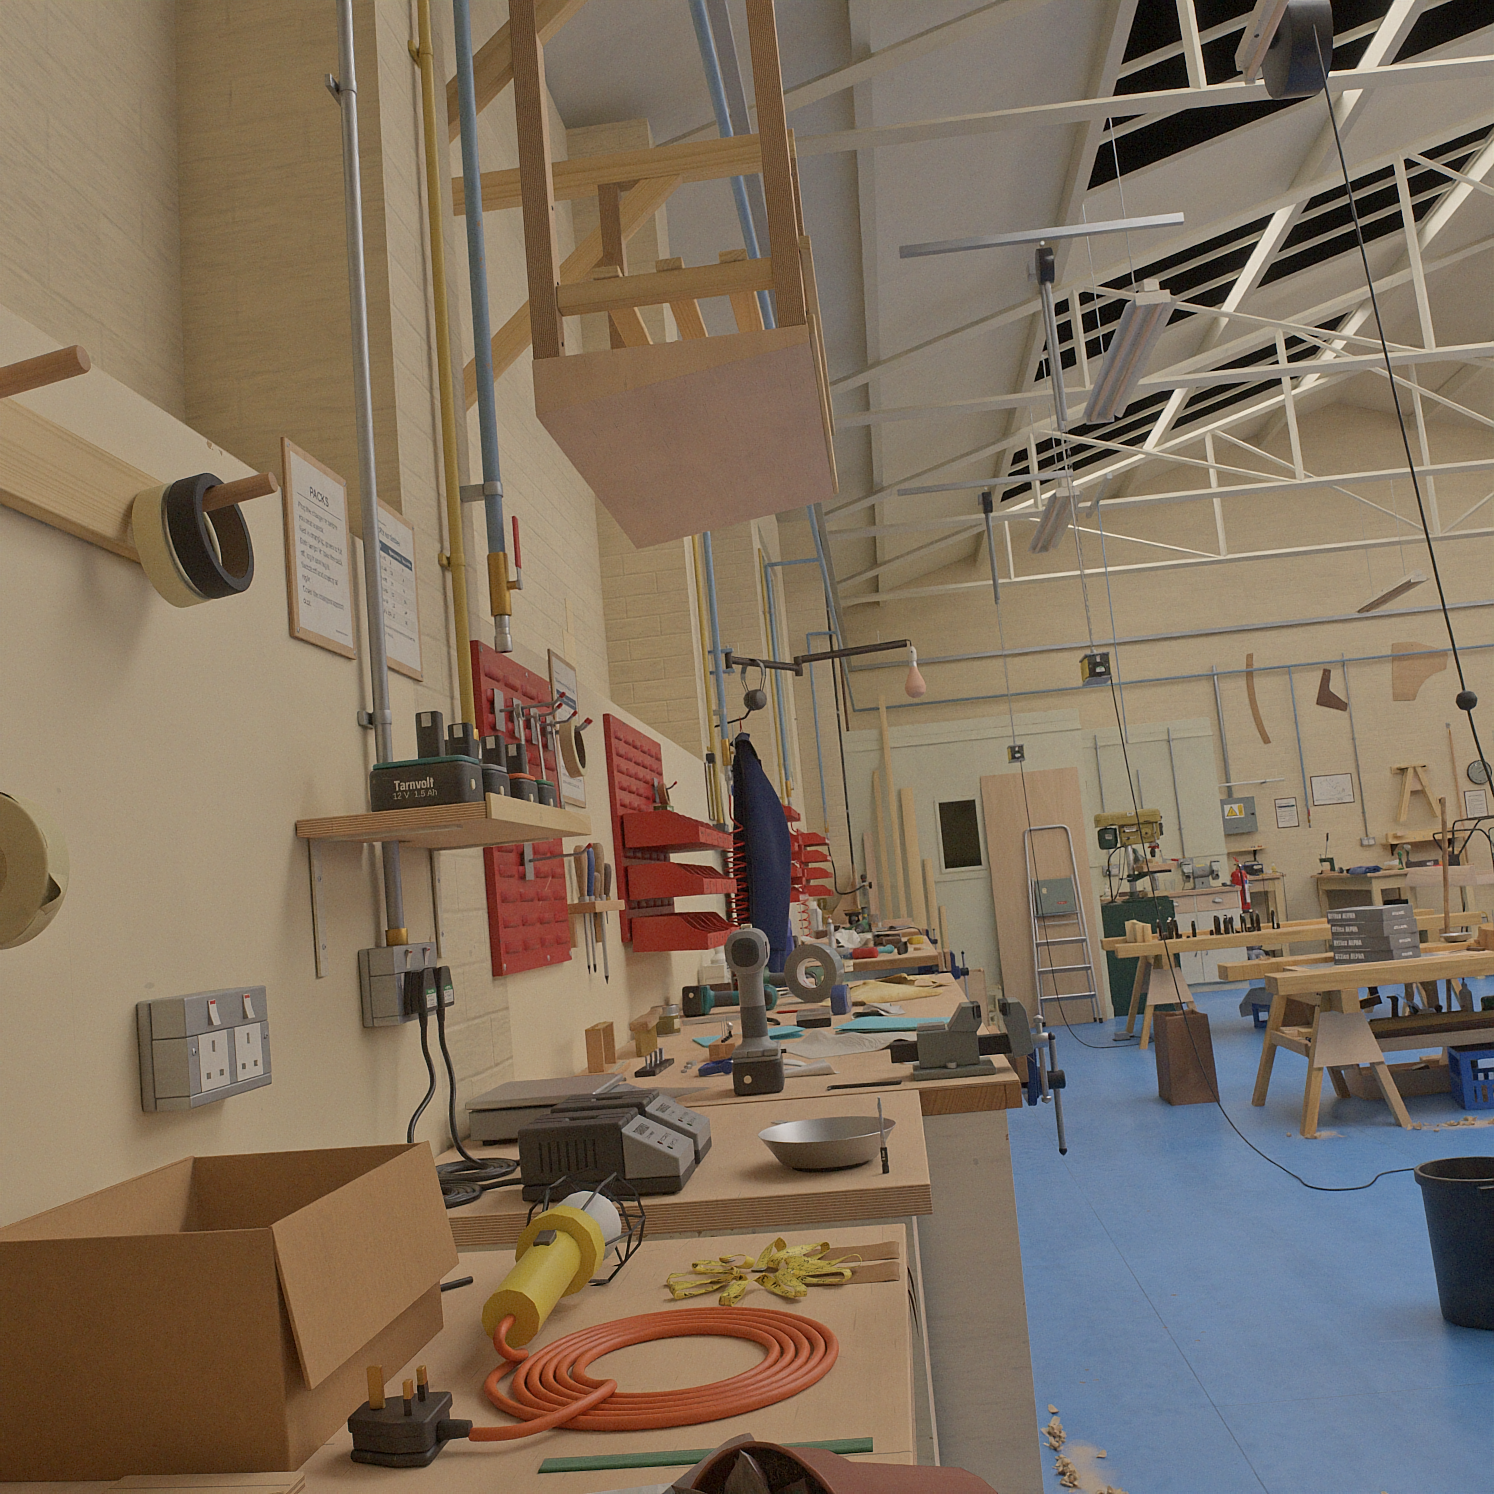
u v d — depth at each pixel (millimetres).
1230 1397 2992
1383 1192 4605
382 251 1895
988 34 5630
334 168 1914
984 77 5946
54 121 1623
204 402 1900
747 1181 1398
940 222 7167
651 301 2290
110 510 1075
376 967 1544
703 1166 1499
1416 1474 2511
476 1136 1757
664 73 5054
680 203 5986
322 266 1902
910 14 5288
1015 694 15343
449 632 2016
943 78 5828
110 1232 885
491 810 1397
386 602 1740
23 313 1530
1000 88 6087
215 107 1942
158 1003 1078
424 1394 753
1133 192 7741
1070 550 15505
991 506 9537
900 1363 818
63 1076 975
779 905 4933
